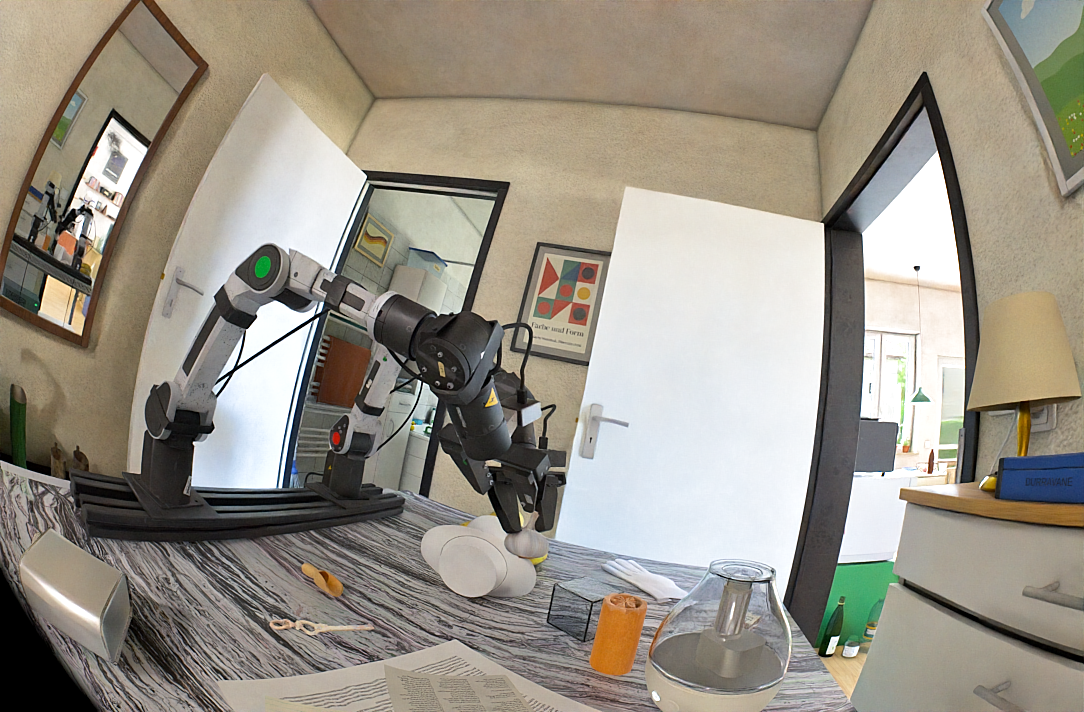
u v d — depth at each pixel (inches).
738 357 60.40
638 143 82.14
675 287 64.39
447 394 14.83
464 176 82.47
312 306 17.71
